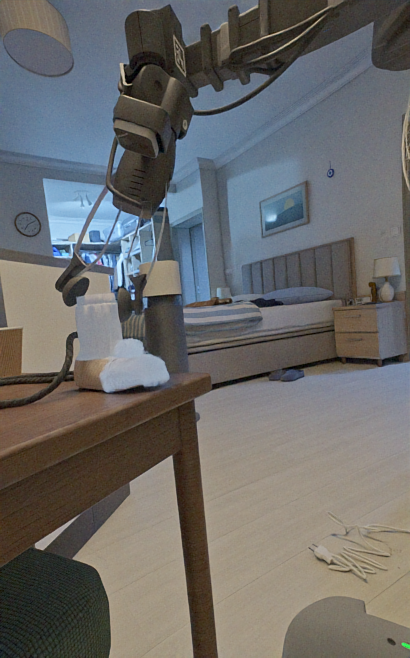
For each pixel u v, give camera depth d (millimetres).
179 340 2249
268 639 807
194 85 551
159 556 1083
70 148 4841
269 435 1948
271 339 3457
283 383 3150
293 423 2104
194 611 482
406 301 3633
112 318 433
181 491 471
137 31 457
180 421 462
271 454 1706
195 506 472
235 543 1105
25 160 4991
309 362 3721
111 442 368
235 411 2442
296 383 3107
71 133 4475
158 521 1257
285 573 974
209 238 5697
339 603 664
